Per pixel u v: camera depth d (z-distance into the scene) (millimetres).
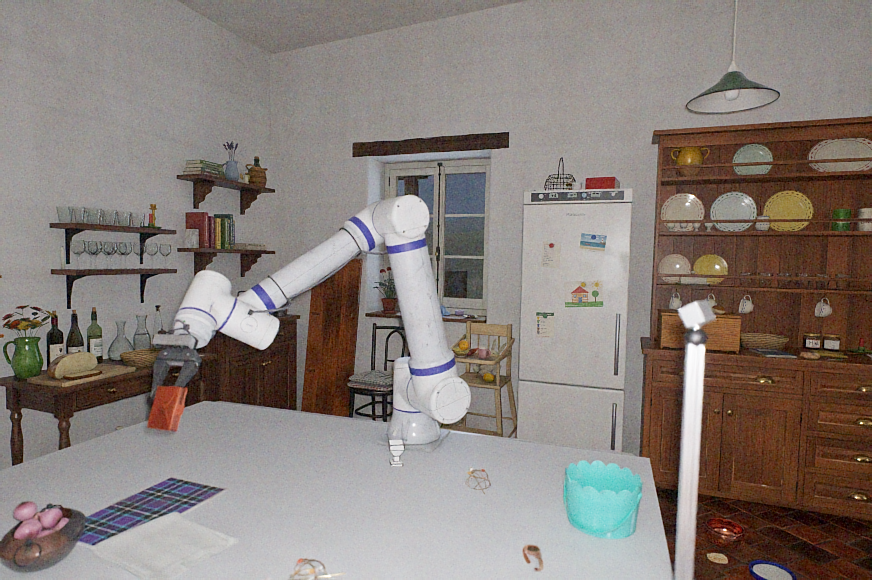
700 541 2621
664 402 3009
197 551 1161
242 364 3669
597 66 3521
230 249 3800
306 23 3903
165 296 3535
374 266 4340
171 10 3490
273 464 1680
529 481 1586
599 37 3507
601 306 2923
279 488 1507
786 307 3198
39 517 1159
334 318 4237
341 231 1703
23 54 2660
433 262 4328
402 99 4033
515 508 1411
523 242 3061
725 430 2898
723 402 2896
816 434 2747
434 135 3956
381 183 4401
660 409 3011
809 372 2744
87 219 3007
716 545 2555
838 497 2734
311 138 4338
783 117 3163
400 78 4030
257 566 1125
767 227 3074
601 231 2903
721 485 2920
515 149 3745
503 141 3766
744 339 3110
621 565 1154
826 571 2383
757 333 3215
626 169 3491
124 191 3219
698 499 3092
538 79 3663
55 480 1532
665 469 3025
